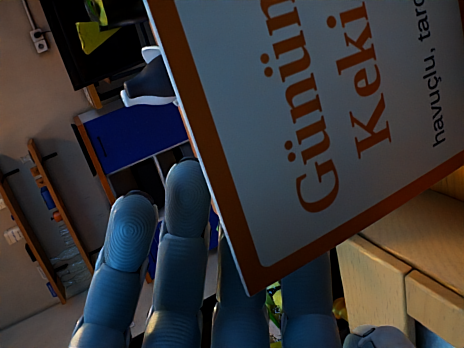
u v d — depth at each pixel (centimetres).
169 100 60.1
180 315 11.1
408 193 10.7
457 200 21.3
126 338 10.3
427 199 22.2
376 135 9.8
